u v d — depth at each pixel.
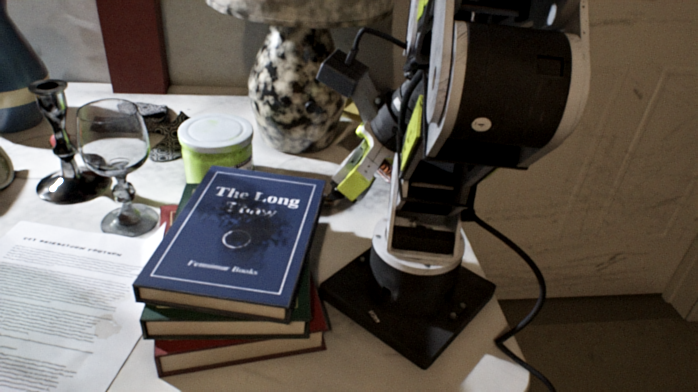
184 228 0.514
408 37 0.506
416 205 0.496
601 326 1.580
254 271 0.473
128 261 0.578
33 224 0.614
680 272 1.635
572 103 0.230
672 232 1.554
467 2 0.315
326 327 0.489
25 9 0.869
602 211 1.461
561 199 1.415
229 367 0.478
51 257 0.572
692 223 1.543
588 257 1.566
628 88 1.242
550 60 0.232
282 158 0.791
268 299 0.446
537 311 0.471
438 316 0.533
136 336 0.496
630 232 1.528
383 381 0.481
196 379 0.464
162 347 0.453
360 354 0.504
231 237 0.508
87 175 0.684
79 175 0.675
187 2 0.898
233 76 0.985
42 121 0.817
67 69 0.935
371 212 0.697
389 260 0.500
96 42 0.915
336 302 0.543
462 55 0.229
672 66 1.223
